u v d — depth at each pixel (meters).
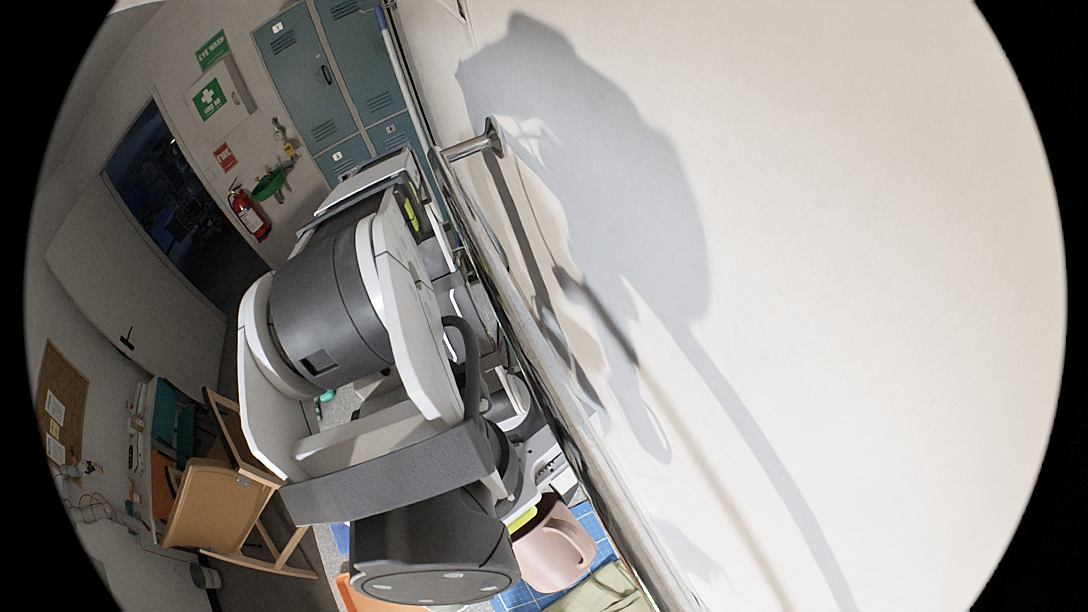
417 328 0.096
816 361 0.073
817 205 0.056
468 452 0.076
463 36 0.247
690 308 0.132
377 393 0.141
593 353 0.340
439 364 0.105
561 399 0.142
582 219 0.206
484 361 0.378
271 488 0.838
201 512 0.497
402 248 0.113
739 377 0.115
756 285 0.089
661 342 0.174
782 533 0.106
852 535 0.059
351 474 0.071
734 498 0.149
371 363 0.103
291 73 0.998
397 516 0.077
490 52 0.207
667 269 0.137
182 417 1.112
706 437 0.162
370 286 0.090
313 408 0.111
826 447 0.074
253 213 1.606
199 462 0.523
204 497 0.521
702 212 0.099
